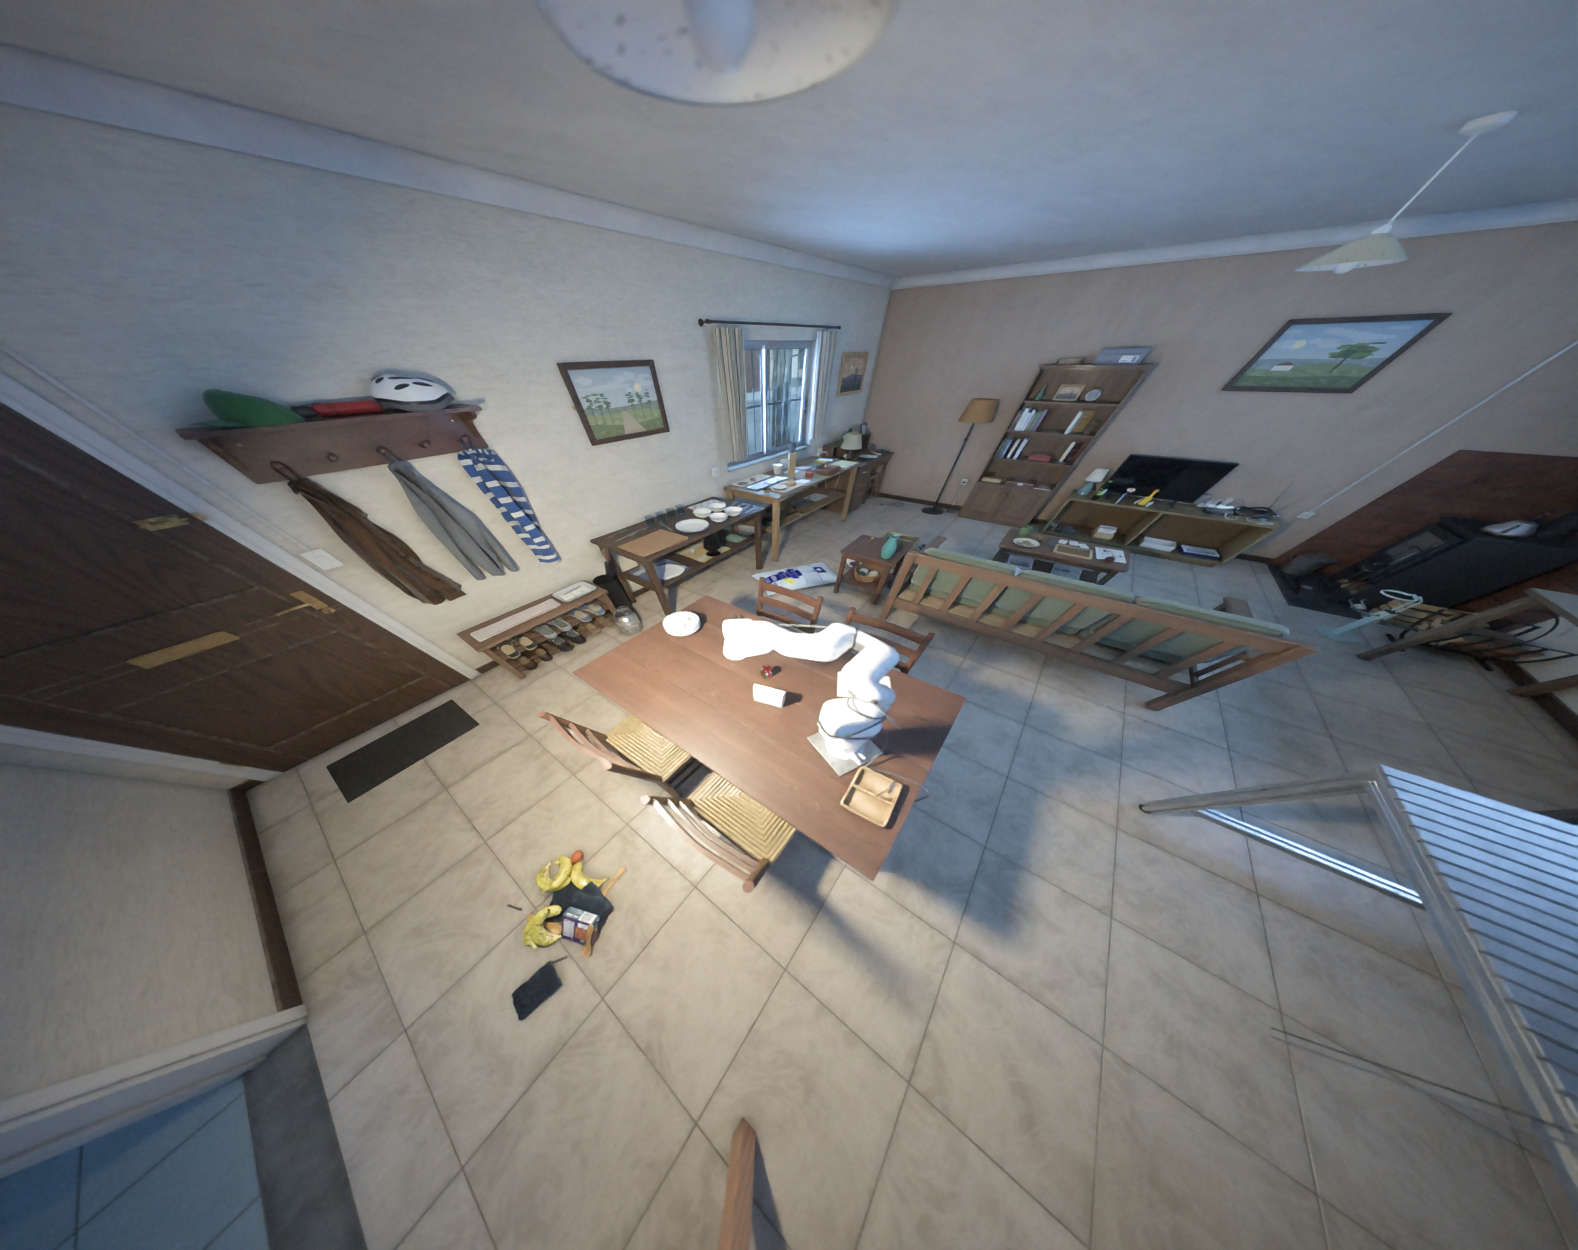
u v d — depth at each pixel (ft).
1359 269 7.005
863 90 2.912
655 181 4.362
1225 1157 2.970
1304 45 2.572
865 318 10.860
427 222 4.020
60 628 3.705
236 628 4.613
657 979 3.881
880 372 12.792
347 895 4.548
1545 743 5.900
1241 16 2.328
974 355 11.061
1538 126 3.658
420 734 6.469
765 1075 3.353
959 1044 3.478
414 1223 2.812
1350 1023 3.536
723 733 3.962
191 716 4.771
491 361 5.064
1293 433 8.832
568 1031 3.595
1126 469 10.511
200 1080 3.098
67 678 3.880
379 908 4.433
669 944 4.109
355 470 4.658
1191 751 5.911
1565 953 2.211
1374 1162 2.939
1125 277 8.544
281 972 3.896
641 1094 3.280
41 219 2.716
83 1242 2.777
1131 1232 2.727
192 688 4.637
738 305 7.457
